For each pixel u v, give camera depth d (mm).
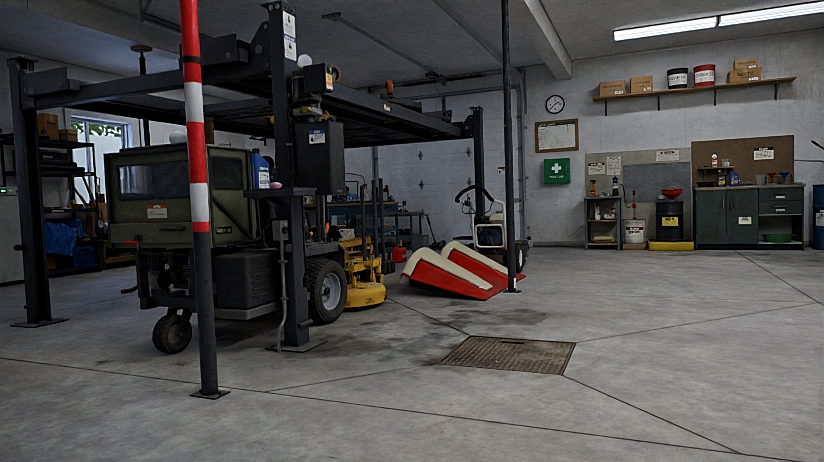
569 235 8999
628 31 7229
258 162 2986
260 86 3752
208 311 2425
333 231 6103
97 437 2043
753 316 3614
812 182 7656
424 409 2204
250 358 3035
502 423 2047
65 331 3897
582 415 2088
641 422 2005
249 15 6241
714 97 8051
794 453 1731
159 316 4326
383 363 2853
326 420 2127
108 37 5917
